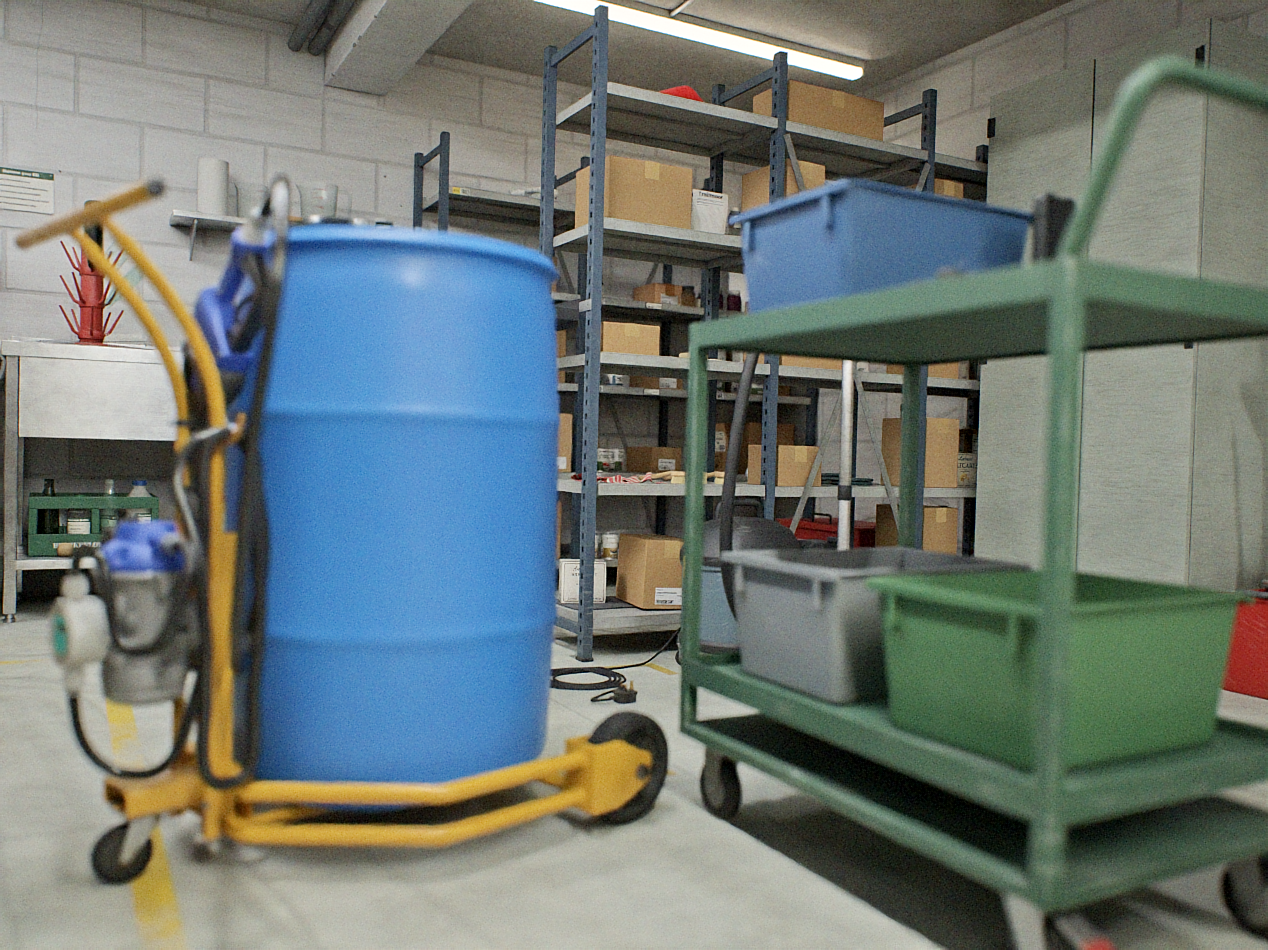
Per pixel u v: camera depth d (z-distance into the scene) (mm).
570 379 4889
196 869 1470
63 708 2315
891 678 1410
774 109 3247
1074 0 3821
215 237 4131
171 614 1311
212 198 3998
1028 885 1124
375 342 1452
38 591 3881
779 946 1287
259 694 1418
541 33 4271
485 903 1386
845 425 2722
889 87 4681
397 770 1474
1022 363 3434
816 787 1441
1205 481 2956
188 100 4068
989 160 3569
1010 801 1145
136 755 1987
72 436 3389
